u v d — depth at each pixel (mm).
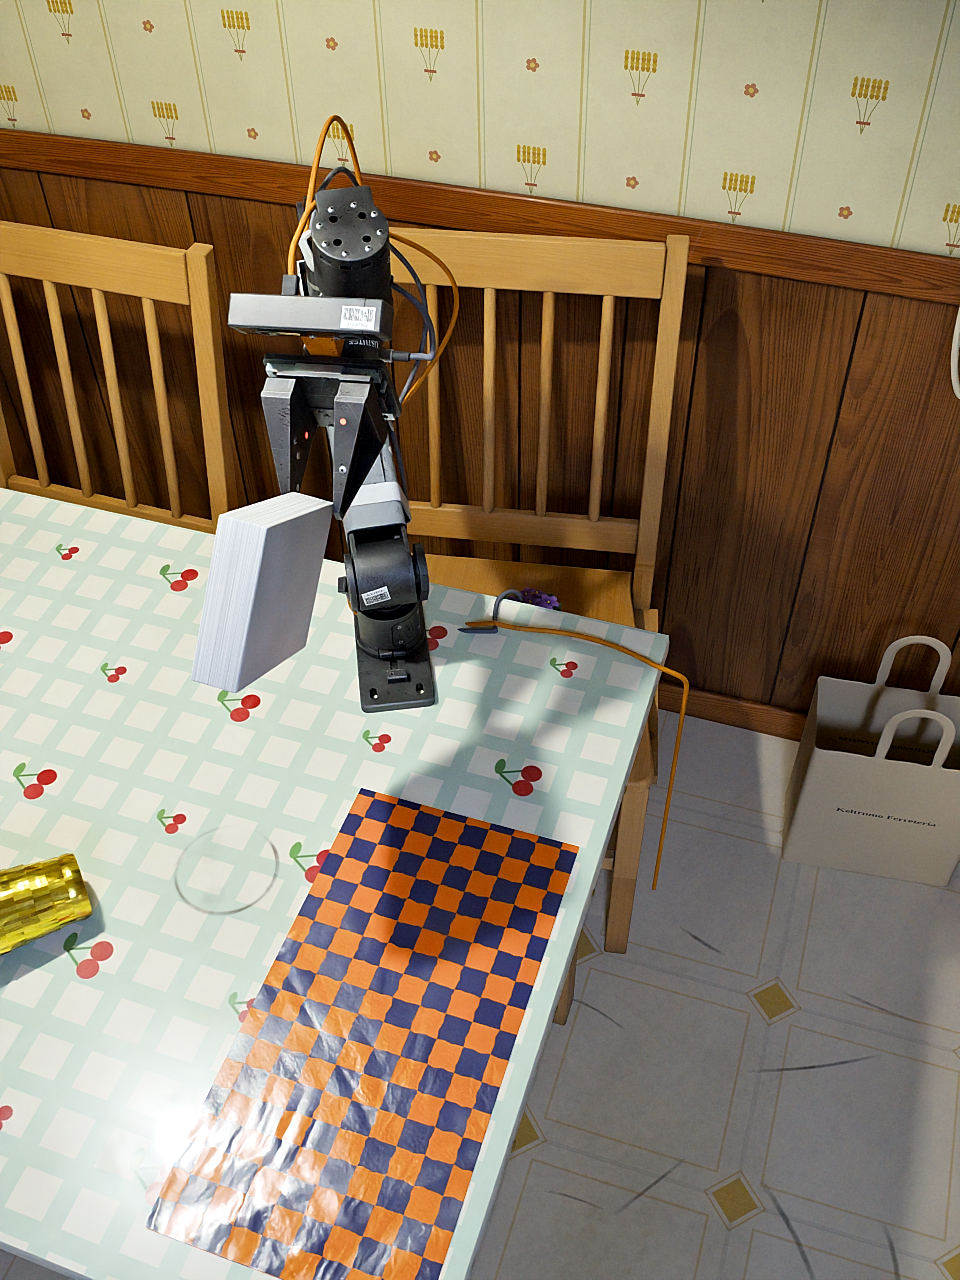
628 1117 1684
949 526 1723
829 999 1798
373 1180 908
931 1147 1643
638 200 1530
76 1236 884
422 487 2008
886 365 1579
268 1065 972
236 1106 949
